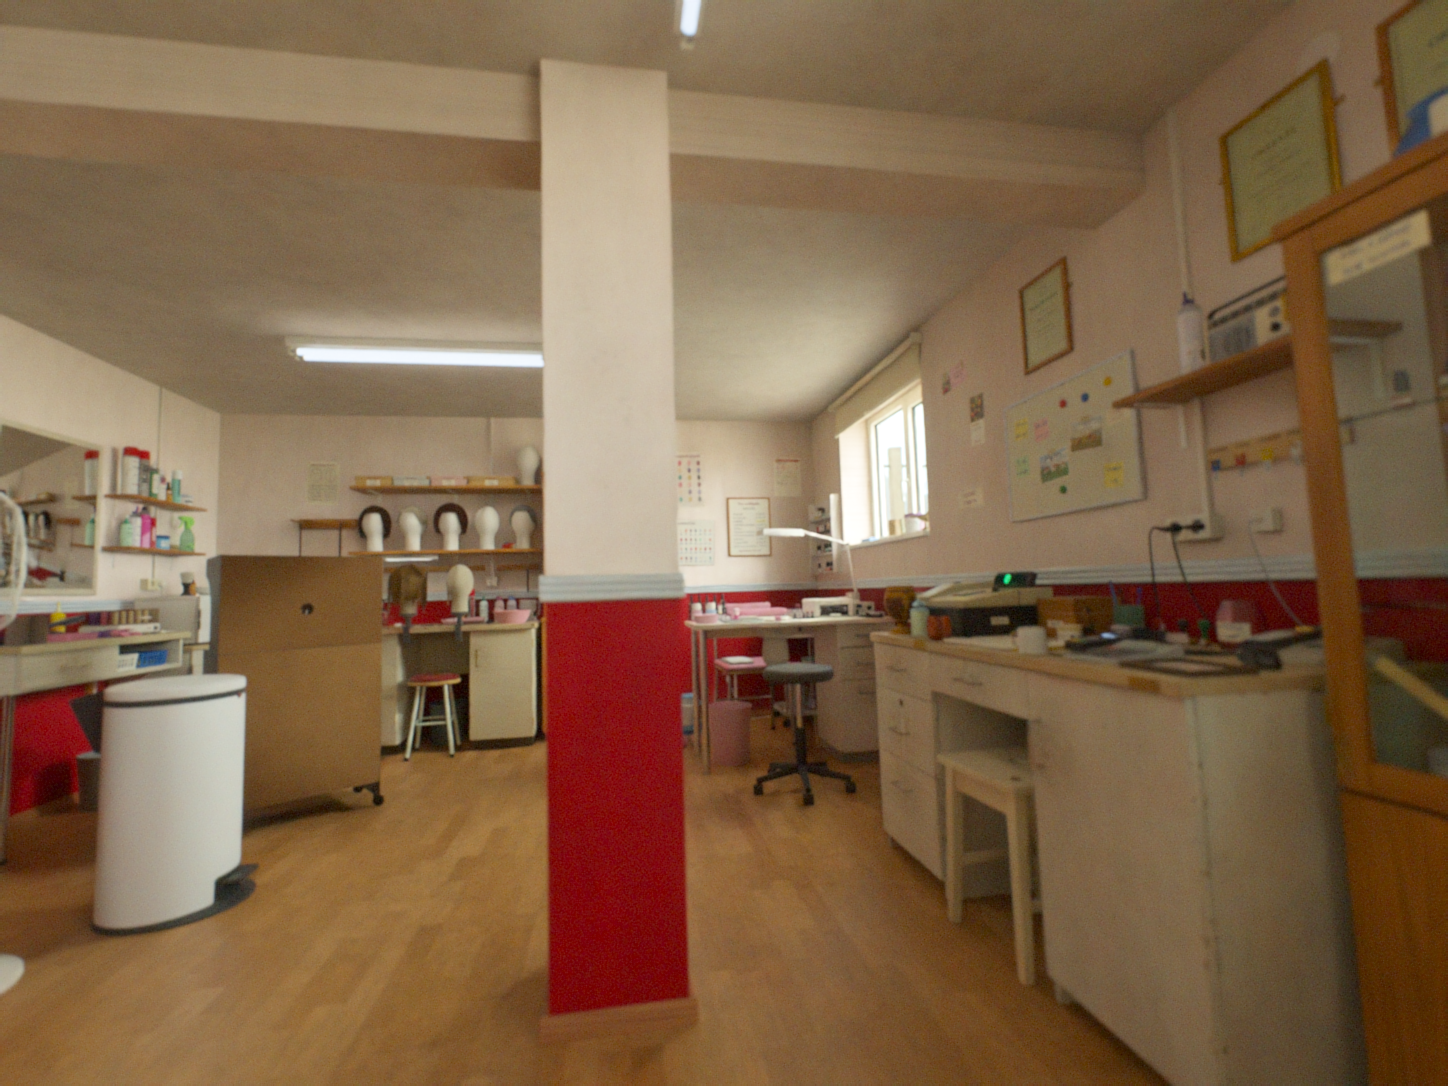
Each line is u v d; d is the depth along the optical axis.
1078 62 1.567
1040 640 1.488
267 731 2.572
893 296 2.810
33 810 2.838
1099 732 1.246
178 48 1.431
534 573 4.485
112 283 2.497
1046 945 1.411
